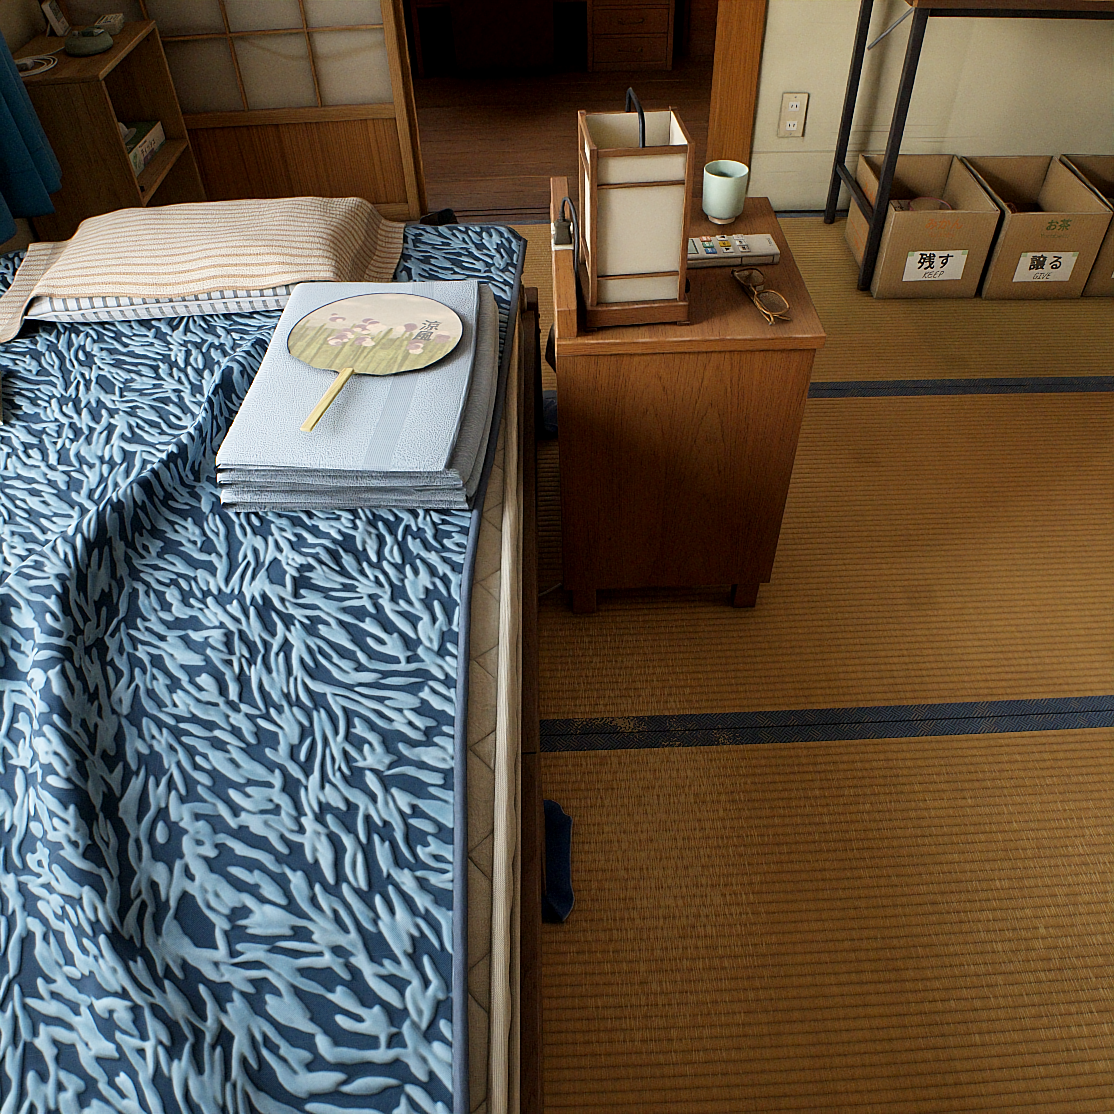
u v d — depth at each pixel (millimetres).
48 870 837
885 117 2691
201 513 1206
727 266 1436
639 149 1135
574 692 1617
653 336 1299
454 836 876
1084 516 1899
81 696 972
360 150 2744
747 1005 1242
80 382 1428
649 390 1367
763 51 2552
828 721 1561
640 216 1206
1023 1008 1225
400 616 1074
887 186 2330
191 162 2650
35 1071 731
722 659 1660
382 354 1285
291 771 932
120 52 2184
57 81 2076
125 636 1060
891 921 1318
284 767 935
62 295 1470
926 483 1980
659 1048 1206
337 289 1437
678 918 1330
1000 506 1925
